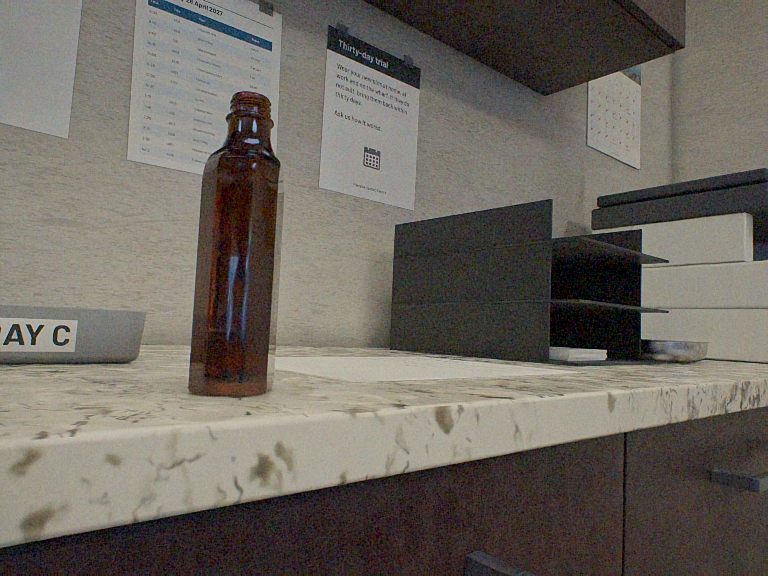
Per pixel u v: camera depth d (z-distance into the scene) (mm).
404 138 1034
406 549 272
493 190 1203
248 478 197
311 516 237
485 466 312
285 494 207
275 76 860
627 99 1607
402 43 1038
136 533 191
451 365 540
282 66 870
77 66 682
